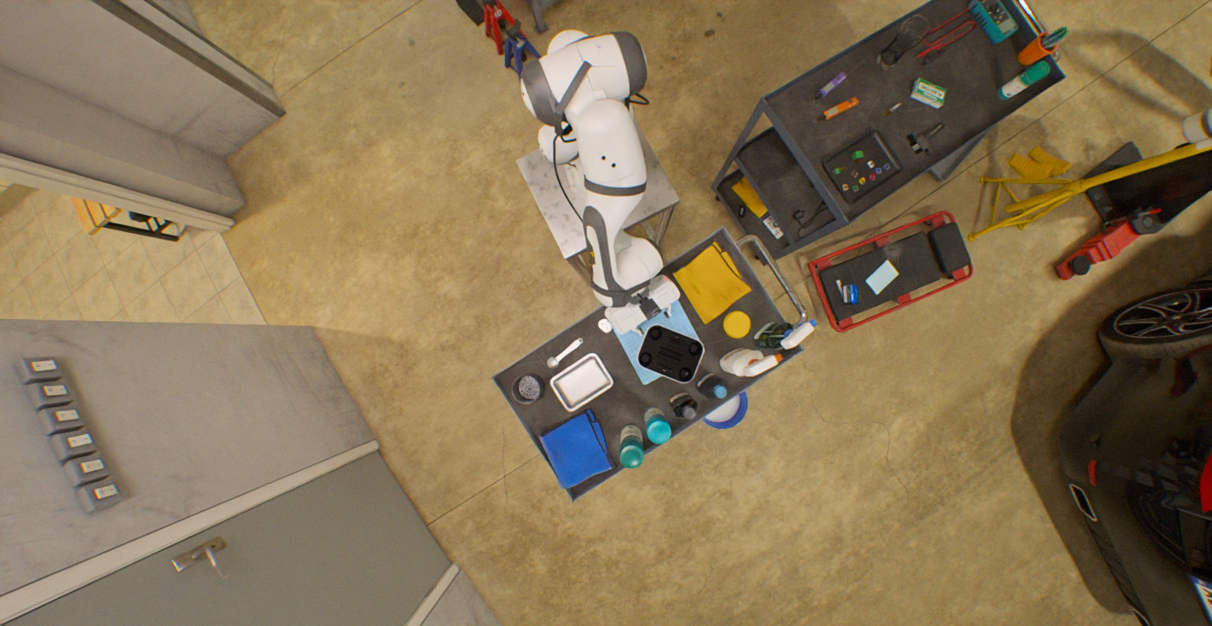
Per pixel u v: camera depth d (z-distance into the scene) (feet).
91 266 6.890
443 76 6.970
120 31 4.394
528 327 6.872
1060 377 6.861
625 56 1.896
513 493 6.809
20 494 2.546
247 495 4.241
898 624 6.758
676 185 6.928
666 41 6.987
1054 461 6.825
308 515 4.860
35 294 6.877
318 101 6.961
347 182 6.926
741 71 6.976
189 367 4.383
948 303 6.888
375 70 6.974
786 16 7.003
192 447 3.942
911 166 4.022
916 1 7.018
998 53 4.055
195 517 3.626
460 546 6.787
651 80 6.970
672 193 4.176
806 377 6.858
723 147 6.944
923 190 6.933
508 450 6.826
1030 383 6.858
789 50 6.988
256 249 6.899
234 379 4.873
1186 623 4.737
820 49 6.989
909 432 6.837
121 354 3.745
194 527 3.572
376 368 6.853
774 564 6.785
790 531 6.798
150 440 3.597
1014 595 6.768
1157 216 6.430
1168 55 7.013
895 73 4.045
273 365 5.603
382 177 6.928
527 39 6.987
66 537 2.664
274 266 6.892
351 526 5.368
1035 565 6.781
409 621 5.241
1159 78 7.000
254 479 4.397
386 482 6.521
